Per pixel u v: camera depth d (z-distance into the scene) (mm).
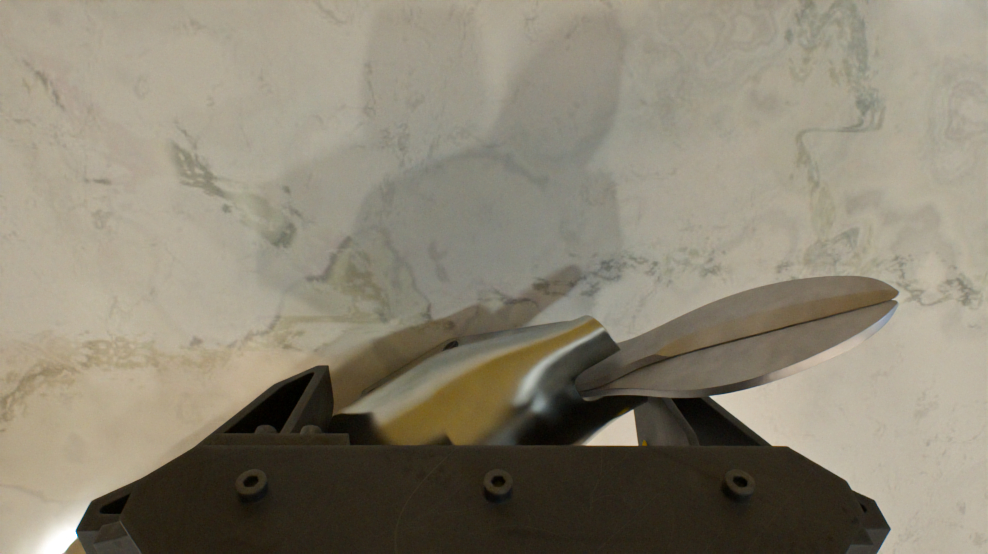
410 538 98
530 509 103
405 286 205
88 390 208
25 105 188
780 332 143
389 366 211
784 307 146
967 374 221
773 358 136
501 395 166
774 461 111
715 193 203
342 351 209
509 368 168
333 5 186
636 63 193
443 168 197
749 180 203
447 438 161
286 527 99
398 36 188
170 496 103
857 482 229
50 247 197
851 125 200
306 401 157
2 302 200
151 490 104
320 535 99
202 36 186
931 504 232
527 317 209
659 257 207
